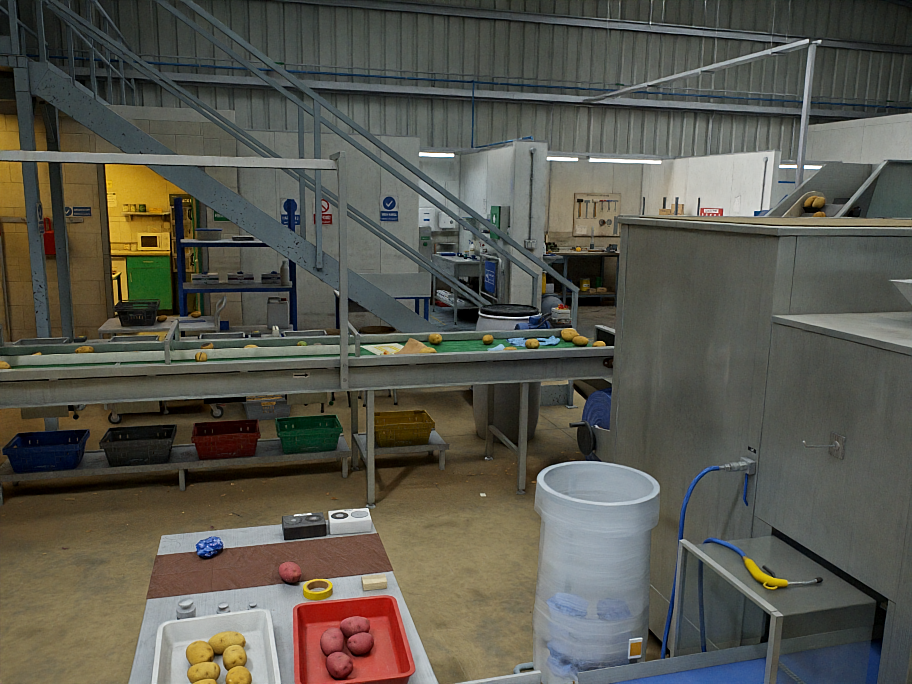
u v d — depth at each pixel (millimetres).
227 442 4631
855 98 13937
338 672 1527
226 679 1488
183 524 4096
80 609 3247
